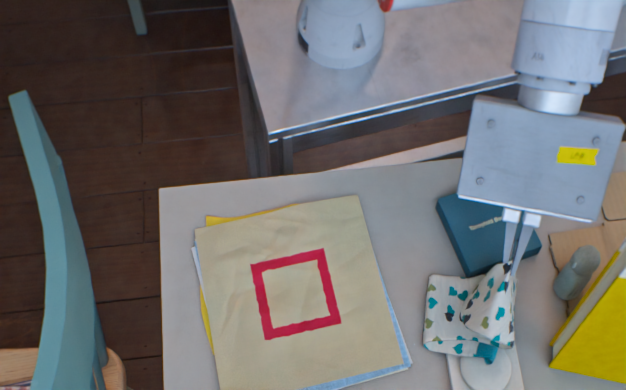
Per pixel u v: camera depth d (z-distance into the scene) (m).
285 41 1.005
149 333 1.531
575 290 0.690
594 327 0.595
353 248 0.724
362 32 0.955
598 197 0.549
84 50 1.837
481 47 1.009
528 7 0.506
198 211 0.744
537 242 0.719
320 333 0.687
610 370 0.658
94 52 1.835
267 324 0.689
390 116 0.991
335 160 1.719
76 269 0.574
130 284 1.576
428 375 0.678
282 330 0.687
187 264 0.719
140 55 1.834
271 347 0.678
